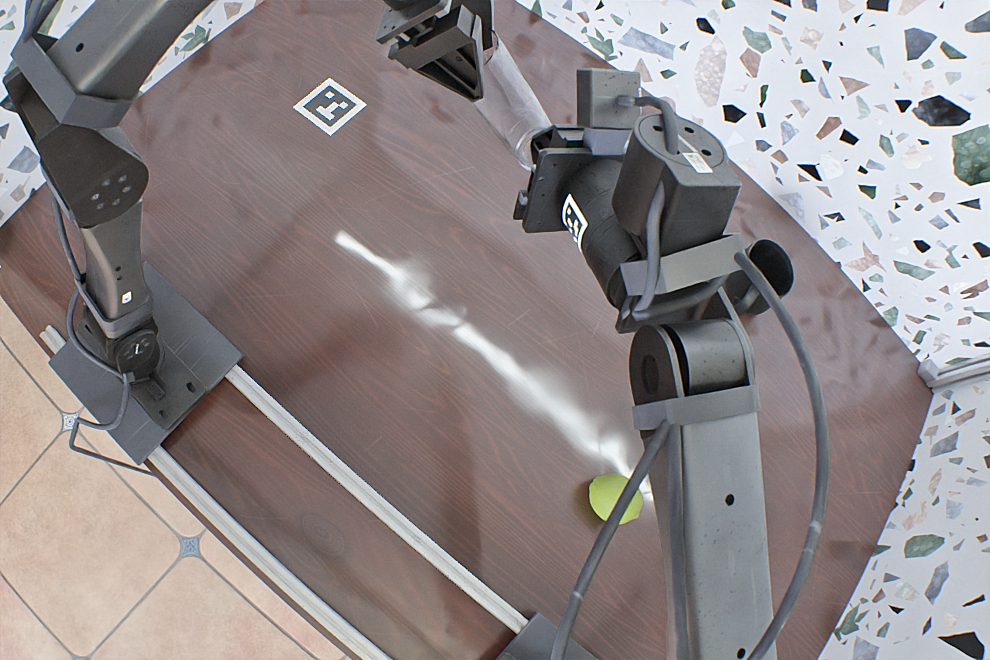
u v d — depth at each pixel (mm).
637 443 779
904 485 742
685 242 329
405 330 824
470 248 860
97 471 1504
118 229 489
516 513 753
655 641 697
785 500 750
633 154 331
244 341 817
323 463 750
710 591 284
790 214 893
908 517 688
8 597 1389
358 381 802
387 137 914
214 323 824
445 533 745
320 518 750
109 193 437
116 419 710
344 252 856
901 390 799
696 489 300
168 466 749
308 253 855
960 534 580
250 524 746
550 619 711
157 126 920
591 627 706
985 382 692
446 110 931
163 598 1412
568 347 819
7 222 870
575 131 444
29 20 324
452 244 862
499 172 899
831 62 628
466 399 797
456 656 698
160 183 888
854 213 768
